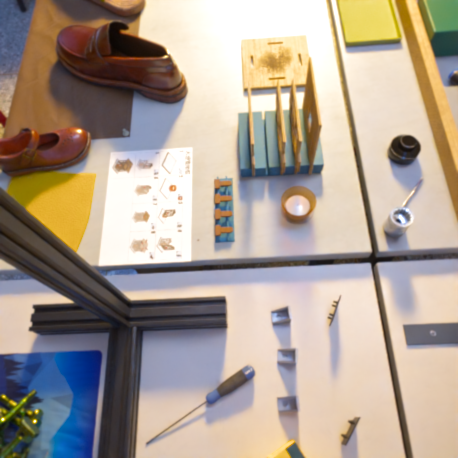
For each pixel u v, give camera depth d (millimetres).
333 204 671
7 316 650
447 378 571
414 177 682
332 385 577
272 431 558
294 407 566
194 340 615
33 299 659
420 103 743
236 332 616
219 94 782
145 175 717
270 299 633
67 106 794
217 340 613
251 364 596
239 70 804
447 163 666
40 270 352
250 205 680
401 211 621
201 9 883
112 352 578
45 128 775
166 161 727
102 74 783
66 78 825
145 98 790
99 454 521
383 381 575
